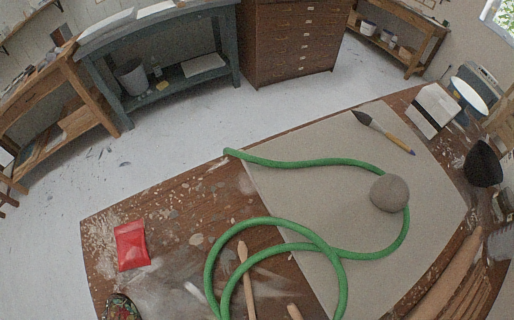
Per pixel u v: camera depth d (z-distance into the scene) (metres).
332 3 1.164
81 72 1.181
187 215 0.342
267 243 0.321
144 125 1.508
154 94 1.419
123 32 0.813
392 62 2.229
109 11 0.935
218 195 0.363
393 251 0.270
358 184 0.344
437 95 0.386
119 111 1.274
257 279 0.290
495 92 0.873
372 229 0.301
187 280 0.284
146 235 0.319
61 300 0.733
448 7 1.172
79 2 0.705
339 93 1.732
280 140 0.391
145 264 0.286
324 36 1.450
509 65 0.818
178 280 0.283
